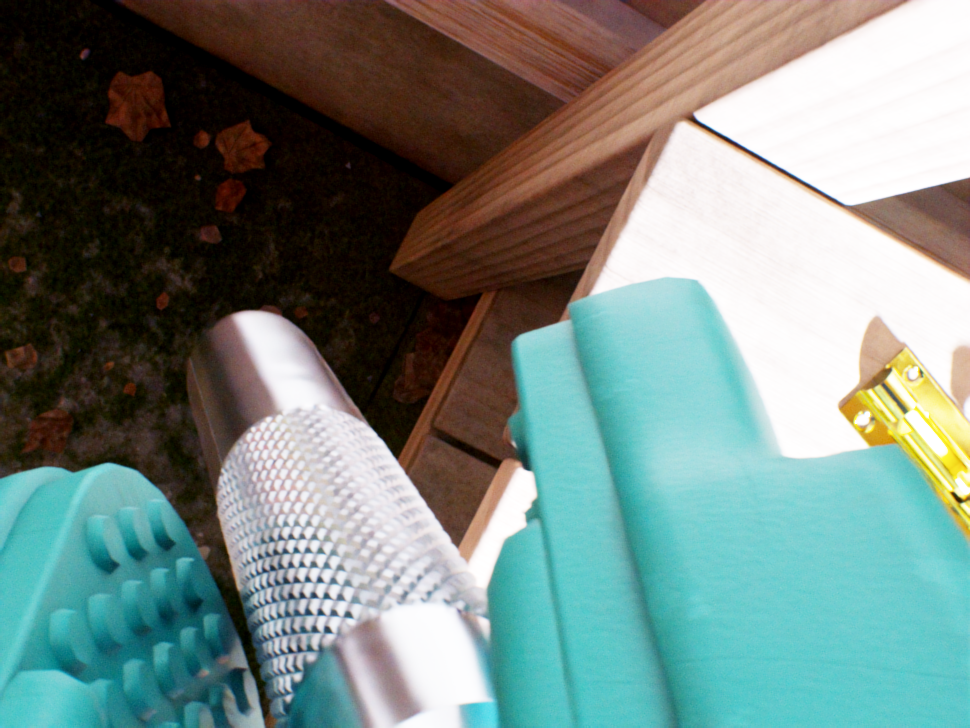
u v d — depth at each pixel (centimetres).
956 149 36.5
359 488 8.7
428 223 111.4
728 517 5.1
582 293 44.3
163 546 8.2
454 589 7.3
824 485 5.1
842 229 44.9
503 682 5.1
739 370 6.4
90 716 5.9
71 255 122.4
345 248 126.3
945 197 70.6
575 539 5.5
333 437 9.6
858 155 40.4
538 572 5.4
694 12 51.8
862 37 32.9
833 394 44.9
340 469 9.0
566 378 6.7
